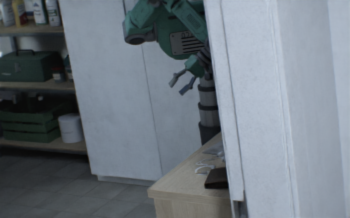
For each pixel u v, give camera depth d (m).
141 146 4.600
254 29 1.763
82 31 4.532
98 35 4.485
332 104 2.075
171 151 4.505
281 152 1.834
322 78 2.010
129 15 3.460
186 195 2.419
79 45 4.577
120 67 4.484
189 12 3.105
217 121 3.639
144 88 4.451
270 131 1.830
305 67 1.917
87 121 4.740
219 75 1.862
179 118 4.401
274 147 1.839
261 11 1.739
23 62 5.231
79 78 4.659
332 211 2.109
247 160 1.888
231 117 1.884
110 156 4.742
